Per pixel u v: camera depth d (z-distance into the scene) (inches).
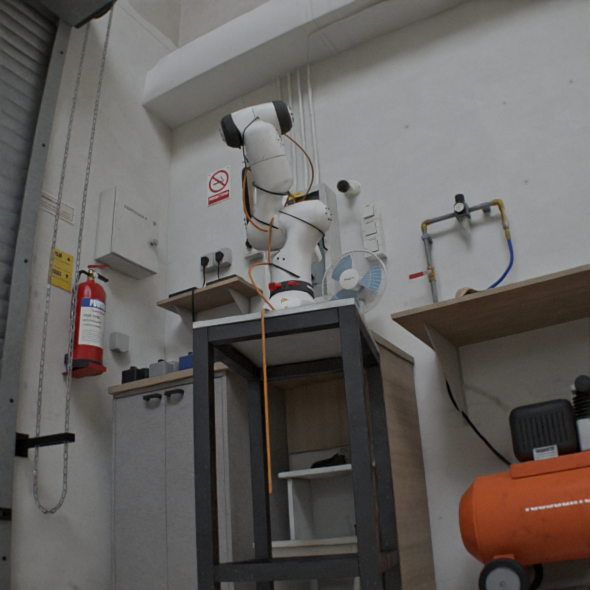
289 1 115.72
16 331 83.66
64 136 106.41
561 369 80.27
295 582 80.58
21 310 85.34
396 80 109.86
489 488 66.86
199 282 119.23
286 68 122.80
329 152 112.60
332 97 116.51
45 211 98.70
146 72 134.17
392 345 84.40
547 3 98.19
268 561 62.53
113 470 92.94
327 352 66.94
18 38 98.60
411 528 75.81
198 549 49.46
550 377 80.73
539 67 95.49
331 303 54.36
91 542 90.07
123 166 119.94
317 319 54.25
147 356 113.56
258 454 67.04
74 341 92.87
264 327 55.29
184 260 123.22
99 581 89.06
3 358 80.51
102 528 92.90
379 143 107.43
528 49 97.54
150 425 91.77
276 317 55.35
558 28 95.68
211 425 53.79
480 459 82.26
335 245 102.67
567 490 61.50
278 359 68.27
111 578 91.37
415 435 85.29
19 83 96.68
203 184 127.30
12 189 90.86
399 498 74.50
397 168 103.90
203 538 49.71
